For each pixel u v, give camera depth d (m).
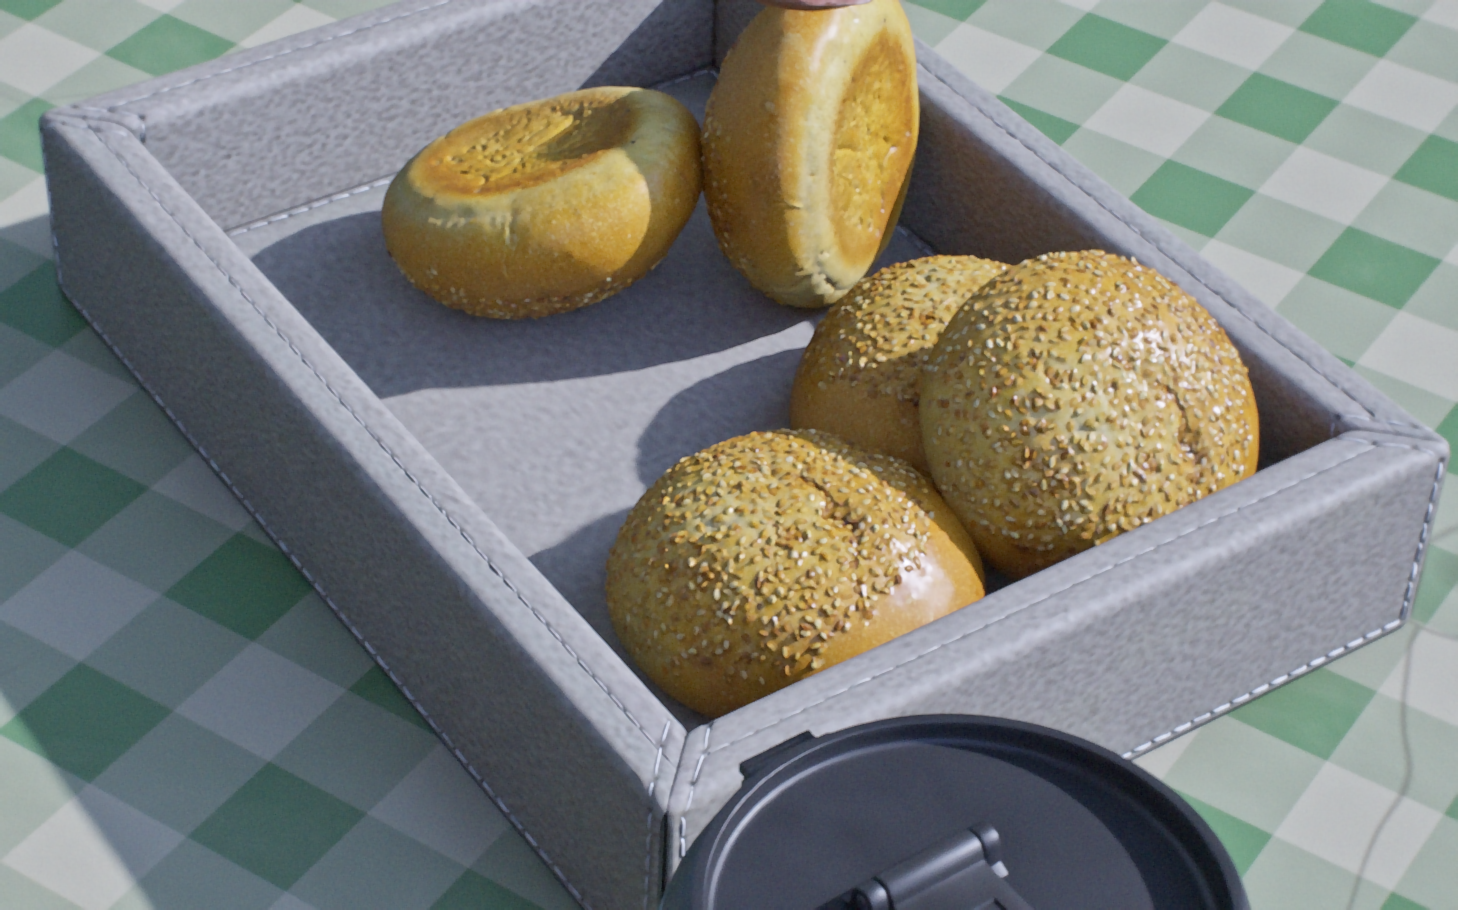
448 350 0.713
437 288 0.699
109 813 0.623
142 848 0.616
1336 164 0.810
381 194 0.760
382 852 0.617
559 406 0.699
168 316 0.691
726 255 0.714
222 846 0.617
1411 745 0.650
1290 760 0.645
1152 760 0.643
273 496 0.674
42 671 0.652
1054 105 0.827
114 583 0.674
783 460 0.630
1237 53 0.849
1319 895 0.617
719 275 0.738
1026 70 0.839
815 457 0.632
